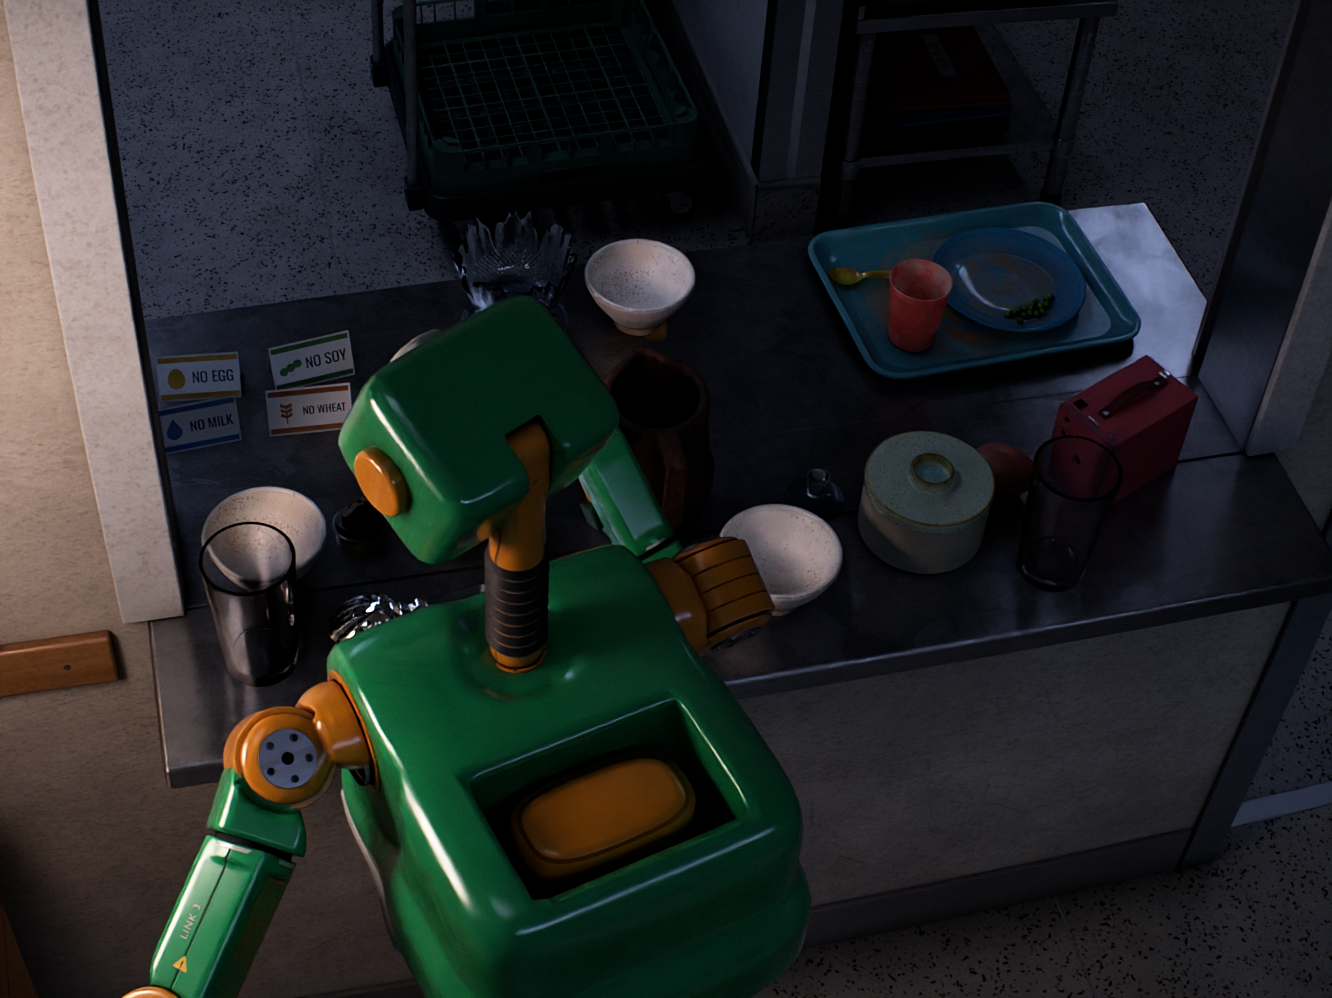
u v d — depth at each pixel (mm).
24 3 1479
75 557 1939
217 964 1392
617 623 1489
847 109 3744
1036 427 2279
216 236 3825
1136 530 2179
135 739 2161
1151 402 2161
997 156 4141
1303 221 2063
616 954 1375
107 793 2217
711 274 2425
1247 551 2167
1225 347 2277
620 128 3878
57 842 2261
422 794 1384
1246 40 4525
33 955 2416
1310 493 2373
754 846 1384
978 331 2378
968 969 2831
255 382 2255
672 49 4254
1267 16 4606
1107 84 4353
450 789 1383
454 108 3861
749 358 2328
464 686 1441
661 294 2353
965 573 2122
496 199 3708
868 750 2525
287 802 1421
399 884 1450
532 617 1422
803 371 2318
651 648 1478
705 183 4016
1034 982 2821
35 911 2349
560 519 2141
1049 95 4307
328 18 4349
